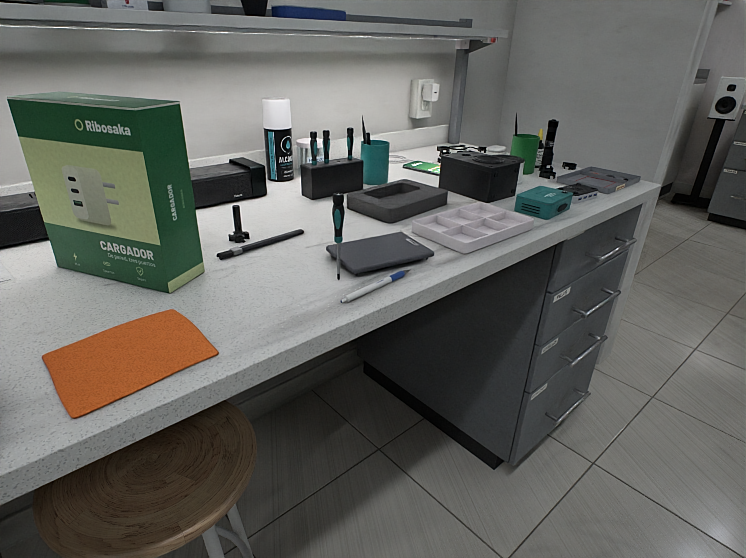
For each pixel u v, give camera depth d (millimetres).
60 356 506
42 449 398
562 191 998
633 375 1787
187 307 611
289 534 1184
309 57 1218
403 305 652
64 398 449
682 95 1418
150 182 573
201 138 1107
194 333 551
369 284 680
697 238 3085
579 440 1487
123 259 644
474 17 1565
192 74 1044
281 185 1122
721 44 3567
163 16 792
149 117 554
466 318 1273
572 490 1320
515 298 1133
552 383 1273
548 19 1618
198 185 933
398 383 1595
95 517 648
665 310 2233
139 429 444
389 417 1558
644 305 2271
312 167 1000
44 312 592
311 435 1480
